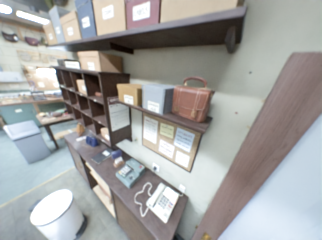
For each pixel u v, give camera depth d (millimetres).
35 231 1273
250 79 481
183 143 801
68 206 1074
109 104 848
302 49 377
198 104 496
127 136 1146
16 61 2859
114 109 901
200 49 557
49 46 1145
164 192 932
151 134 986
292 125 284
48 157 2276
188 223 1107
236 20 287
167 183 1070
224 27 332
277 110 295
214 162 714
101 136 1123
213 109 613
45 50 3212
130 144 1294
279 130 303
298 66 252
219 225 546
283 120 293
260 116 323
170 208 834
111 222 1407
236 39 420
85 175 1635
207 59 553
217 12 290
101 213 1484
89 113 1130
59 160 2231
